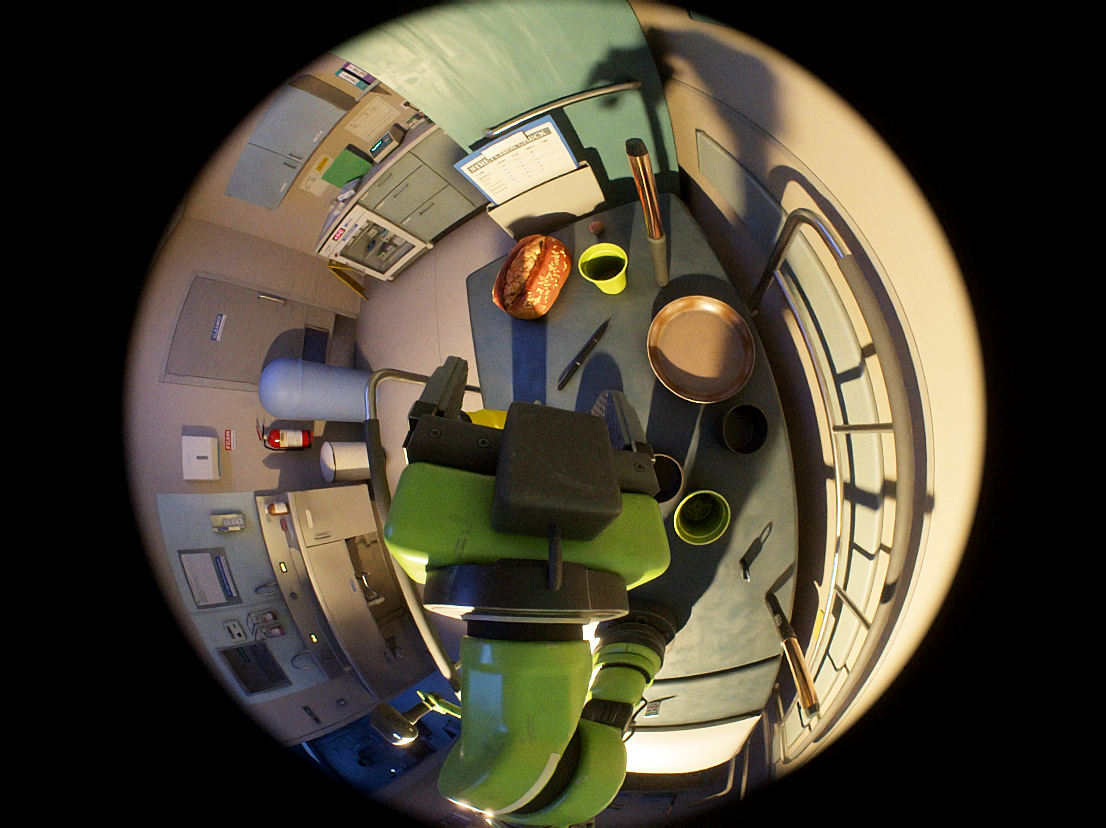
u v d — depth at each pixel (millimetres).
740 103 147
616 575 71
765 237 384
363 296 2214
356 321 2309
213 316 764
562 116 361
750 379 424
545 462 70
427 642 350
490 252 1625
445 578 62
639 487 101
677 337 478
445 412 113
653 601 465
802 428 545
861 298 141
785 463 385
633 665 309
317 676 760
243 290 1026
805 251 275
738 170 314
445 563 65
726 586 407
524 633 59
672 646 394
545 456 71
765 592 366
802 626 431
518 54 159
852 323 241
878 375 203
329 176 910
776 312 526
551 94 289
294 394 1292
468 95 254
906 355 125
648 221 303
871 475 228
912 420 129
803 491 569
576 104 324
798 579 552
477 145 412
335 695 758
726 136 271
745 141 233
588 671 57
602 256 493
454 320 1696
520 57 169
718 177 408
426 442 88
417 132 858
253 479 1083
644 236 511
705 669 383
